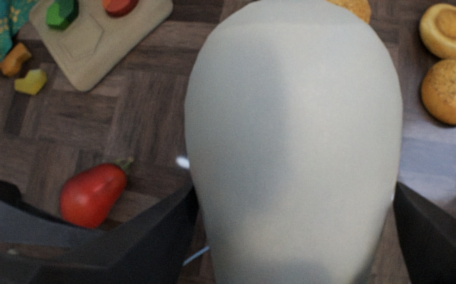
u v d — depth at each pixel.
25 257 0.066
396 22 0.404
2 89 0.484
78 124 0.443
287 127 0.088
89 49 0.446
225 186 0.098
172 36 0.450
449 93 0.341
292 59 0.089
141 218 0.100
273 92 0.089
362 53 0.090
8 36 0.477
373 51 0.093
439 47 0.351
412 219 0.098
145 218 0.099
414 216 0.097
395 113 0.097
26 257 0.067
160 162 0.411
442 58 0.365
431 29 0.355
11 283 0.052
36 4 0.483
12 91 0.479
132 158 0.405
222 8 0.447
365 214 0.096
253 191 0.093
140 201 0.404
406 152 0.367
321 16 0.092
